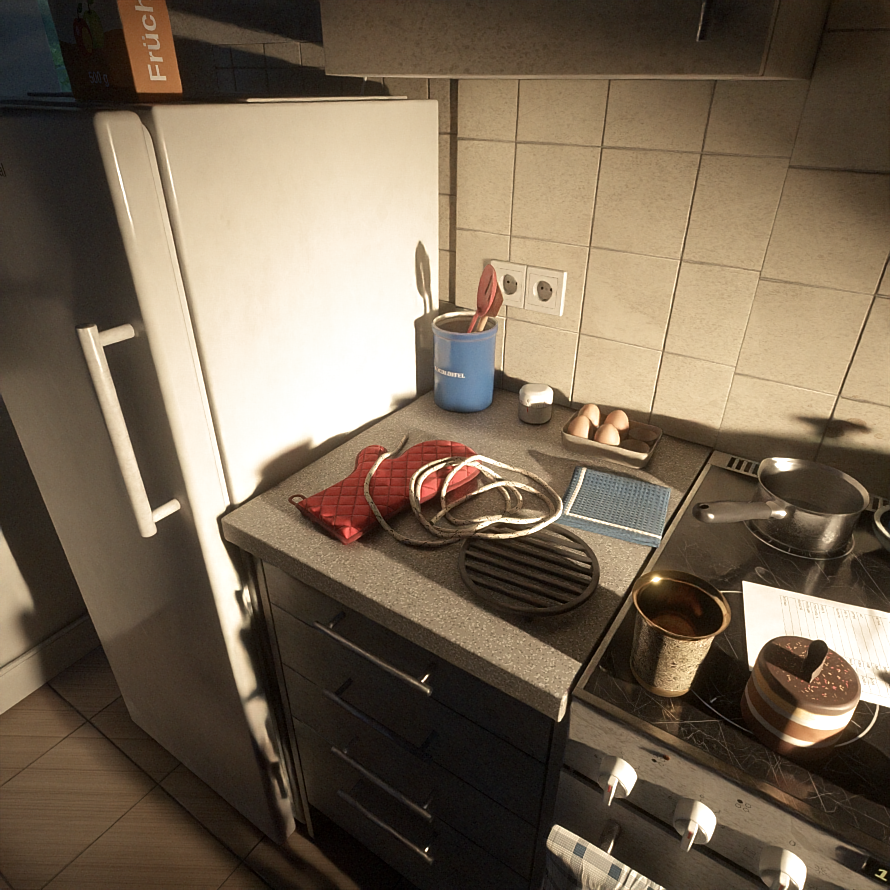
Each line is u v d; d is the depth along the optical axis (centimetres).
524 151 103.5
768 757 57.5
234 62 131.1
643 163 94.0
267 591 99.2
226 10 126.5
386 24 73.6
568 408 119.7
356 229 96.3
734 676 65.4
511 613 71.5
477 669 69.1
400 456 100.4
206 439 83.9
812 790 54.8
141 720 151.4
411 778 98.2
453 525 87.7
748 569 79.9
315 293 93.0
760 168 85.9
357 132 90.6
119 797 144.8
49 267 79.9
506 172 106.8
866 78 75.8
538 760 77.1
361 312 103.0
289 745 122.8
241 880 130.0
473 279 119.6
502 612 73.3
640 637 60.6
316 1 114.2
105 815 141.2
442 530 85.7
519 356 121.2
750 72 56.0
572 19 62.3
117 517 103.5
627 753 62.8
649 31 59.0
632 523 87.5
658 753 60.3
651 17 58.5
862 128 78.0
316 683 103.0
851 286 85.7
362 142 92.0
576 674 65.7
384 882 129.8
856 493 84.7
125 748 155.4
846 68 76.5
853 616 72.8
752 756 57.6
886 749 58.3
